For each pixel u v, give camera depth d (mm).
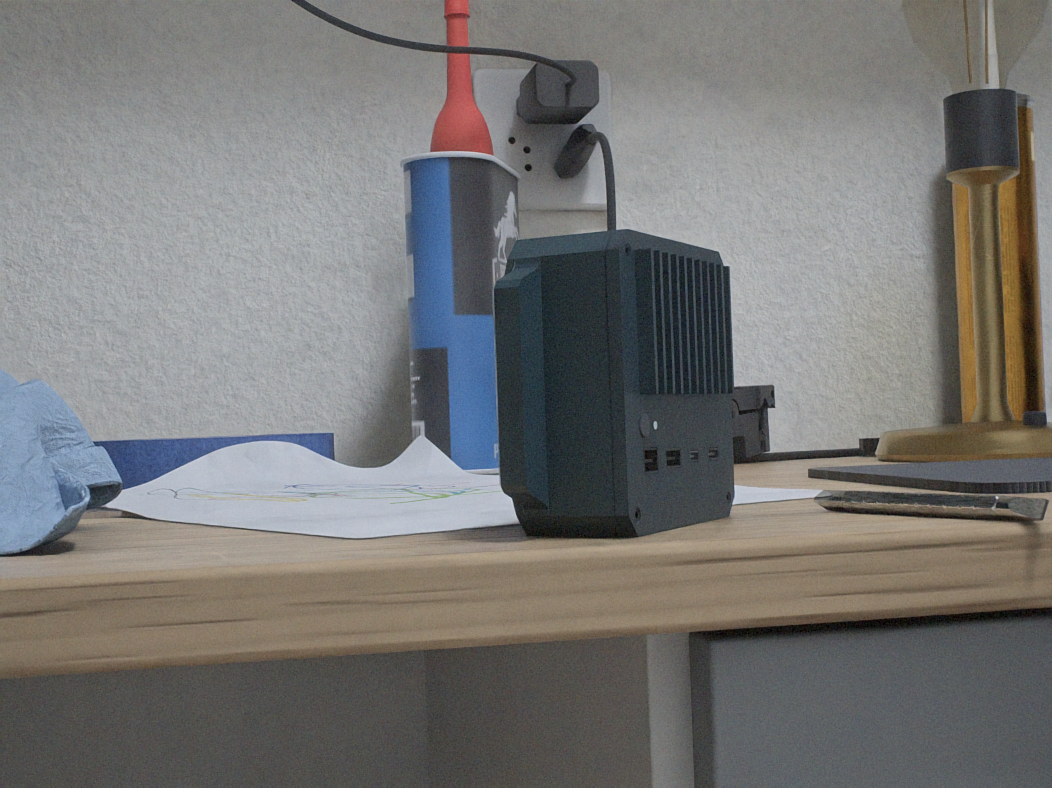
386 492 566
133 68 818
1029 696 366
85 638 308
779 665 353
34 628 306
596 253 351
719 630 361
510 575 327
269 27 834
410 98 850
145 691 802
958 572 350
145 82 819
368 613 321
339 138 841
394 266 846
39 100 807
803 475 647
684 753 368
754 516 408
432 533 387
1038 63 935
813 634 355
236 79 830
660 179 880
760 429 832
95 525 472
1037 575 354
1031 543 354
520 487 348
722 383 398
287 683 819
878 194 910
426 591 323
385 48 848
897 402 909
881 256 909
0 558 356
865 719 357
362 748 826
